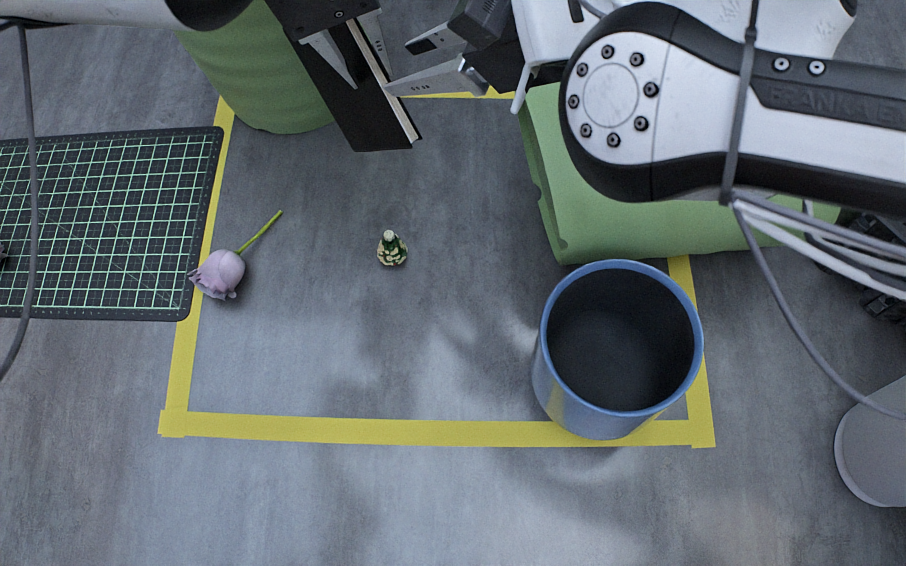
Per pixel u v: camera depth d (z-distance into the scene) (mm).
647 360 763
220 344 808
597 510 720
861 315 803
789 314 300
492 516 721
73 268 852
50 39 1038
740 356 787
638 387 760
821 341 791
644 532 708
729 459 737
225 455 753
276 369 794
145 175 908
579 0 366
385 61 609
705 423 755
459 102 947
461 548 708
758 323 803
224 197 892
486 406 771
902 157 234
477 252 850
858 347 786
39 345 811
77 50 1022
